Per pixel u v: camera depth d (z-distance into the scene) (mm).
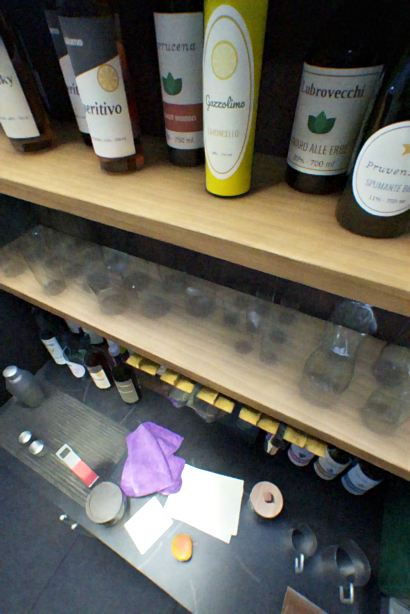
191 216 395
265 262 355
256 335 692
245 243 352
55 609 1448
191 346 677
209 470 994
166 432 1077
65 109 679
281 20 414
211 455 1025
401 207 319
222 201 420
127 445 1035
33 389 1087
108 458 1023
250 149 385
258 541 865
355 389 595
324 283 335
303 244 347
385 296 310
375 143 294
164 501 937
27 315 1138
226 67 314
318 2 388
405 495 756
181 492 952
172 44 387
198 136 465
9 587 1506
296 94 457
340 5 381
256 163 504
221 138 364
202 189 446
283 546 856
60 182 477
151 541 871
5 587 1507
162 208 411
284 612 762
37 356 1249
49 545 1604
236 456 1021
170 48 391
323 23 397
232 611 774
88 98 410
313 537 803
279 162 505
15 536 1636
